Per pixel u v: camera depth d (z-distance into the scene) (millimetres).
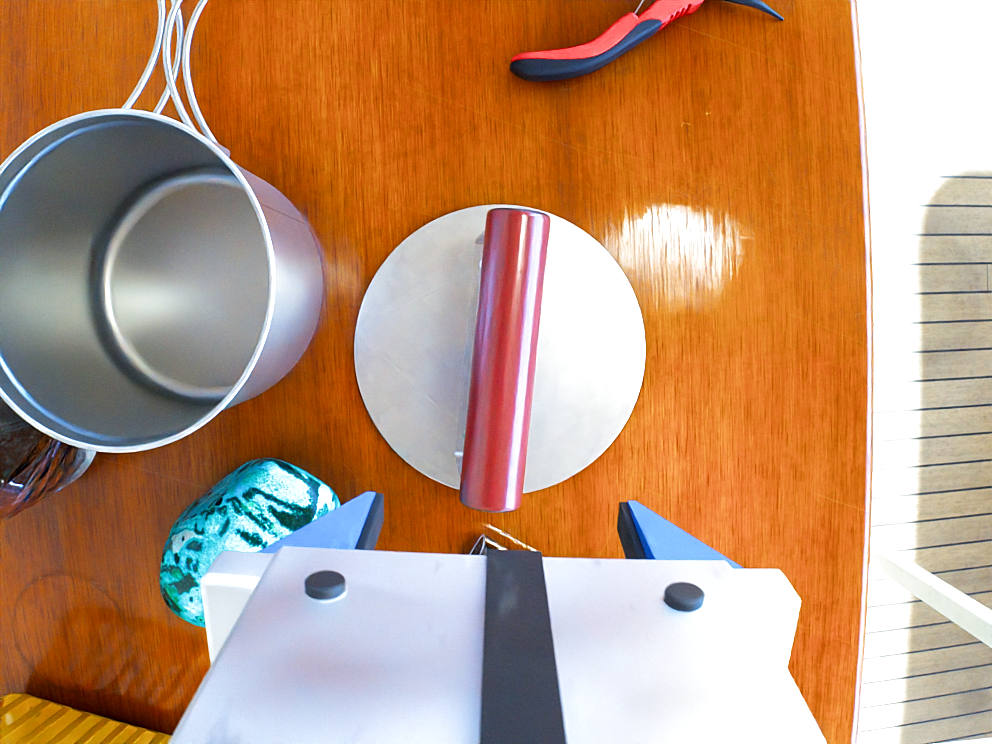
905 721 1351
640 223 367
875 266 1280
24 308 293
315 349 367
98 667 376
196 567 305
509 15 357
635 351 369
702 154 365
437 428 369
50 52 351
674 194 367
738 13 360
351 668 93
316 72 357
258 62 355
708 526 380
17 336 283
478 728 83
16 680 375
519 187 364
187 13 352
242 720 82
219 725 81
